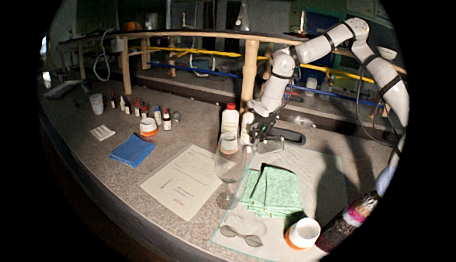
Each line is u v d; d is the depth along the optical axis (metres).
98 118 0.859
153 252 0.824
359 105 1.265
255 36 0.725
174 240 0.372
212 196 0.490
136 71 1.892
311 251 0.292
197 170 0.592
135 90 1.309
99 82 1.475
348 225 0.245
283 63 0.493
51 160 1.368
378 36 2.532
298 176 0.569
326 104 1.243
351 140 0.774
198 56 3.905
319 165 0.617
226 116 0.716
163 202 0.449
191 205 0.451
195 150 0.696
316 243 0.308
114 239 0.848
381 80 0.368
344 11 2.749
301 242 0.290
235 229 0.382
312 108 1.157
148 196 0.461
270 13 3.152
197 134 0.808
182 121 0.912
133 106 1.039
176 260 0.629
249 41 0.728
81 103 1.016
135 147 0.647
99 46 1.730
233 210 0.443
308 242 0.283
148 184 0.505
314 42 0.485
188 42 4.156
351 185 0.492
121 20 5.404
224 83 1.584
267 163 0.640
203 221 0.404
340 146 0.731
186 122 0.905
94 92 1.225
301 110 1.167
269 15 3.175
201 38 3.974
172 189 0.501
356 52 0.476
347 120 1.035
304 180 0.548
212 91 1.427
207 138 0.783
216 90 1.408
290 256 0.292
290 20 3.339
